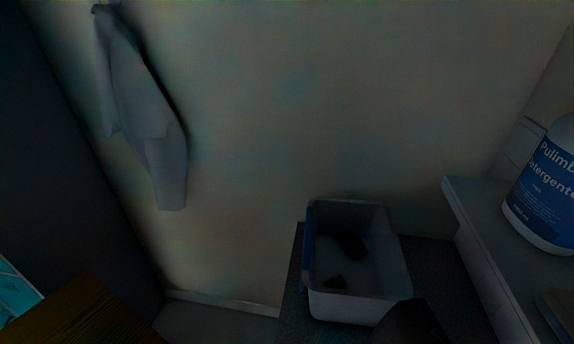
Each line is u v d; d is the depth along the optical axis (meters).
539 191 0.418
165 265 1.571
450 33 0.656
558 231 0.399
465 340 0.719
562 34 0.617
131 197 1.266
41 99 0.894
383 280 0.805
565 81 0.598
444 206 0.953
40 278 0.946
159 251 1.495
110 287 1.275
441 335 0.468
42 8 0.818
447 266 0.913
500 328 0.719
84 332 0.686
